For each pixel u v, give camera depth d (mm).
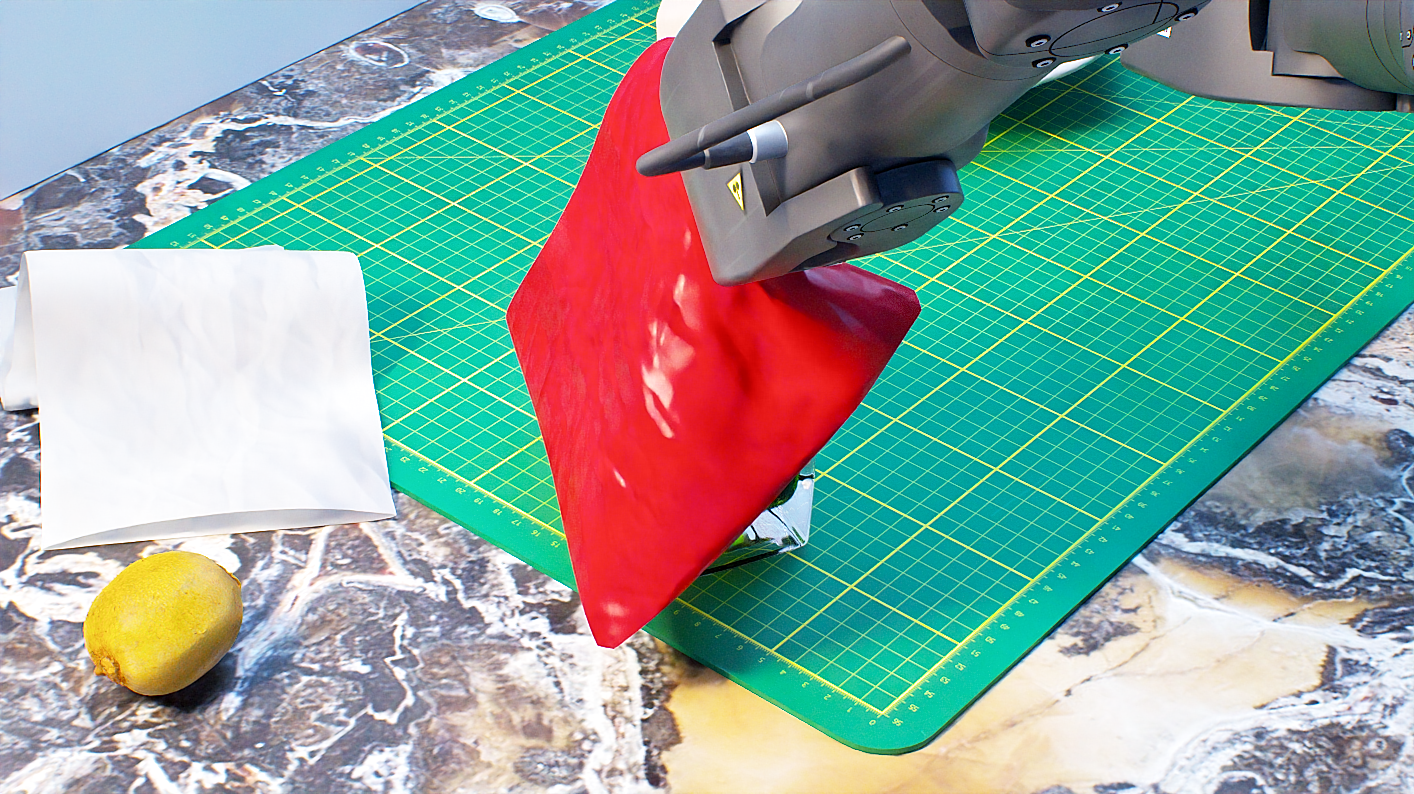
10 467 1015
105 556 974
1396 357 1131
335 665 931
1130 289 1160
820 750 908
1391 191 1244
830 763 902
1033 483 1037
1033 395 1088
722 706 924
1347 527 1029
